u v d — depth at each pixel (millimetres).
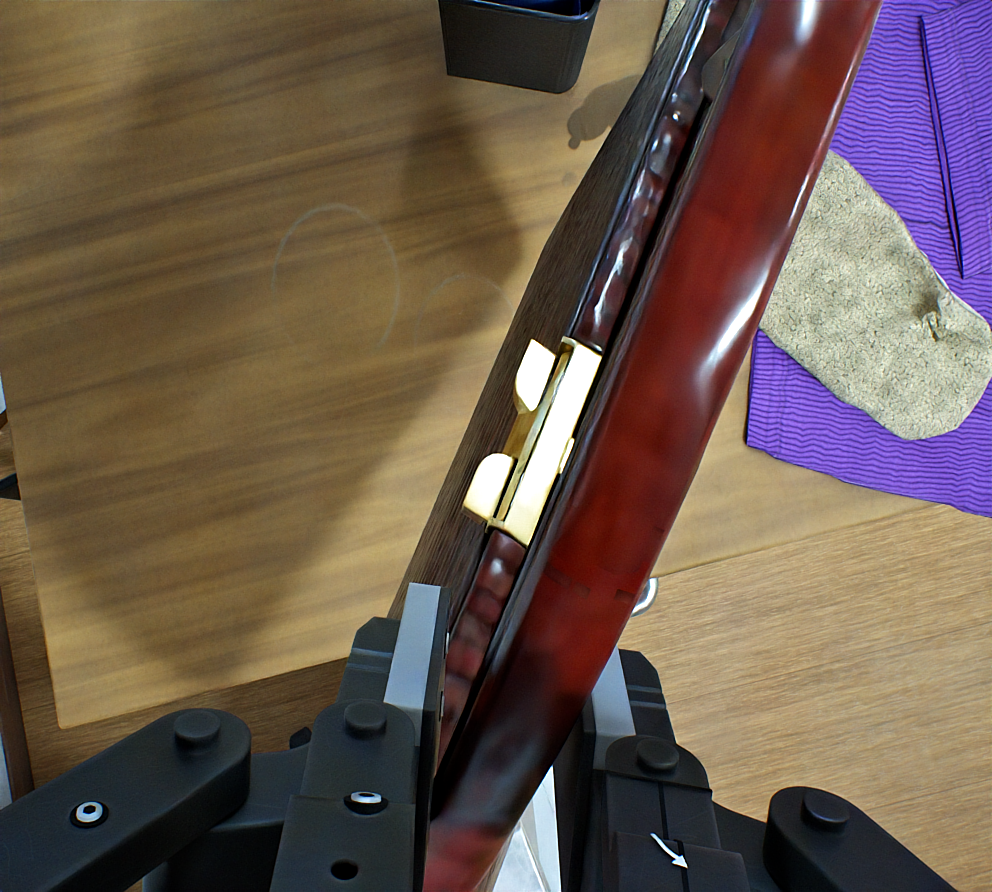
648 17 566
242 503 575
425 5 566
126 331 572
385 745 114
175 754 108
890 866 105
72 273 571
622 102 567
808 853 105
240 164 569
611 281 237
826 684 1505
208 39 567
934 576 1500
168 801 100
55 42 567
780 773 1509
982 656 1503
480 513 229
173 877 107
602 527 112
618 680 136
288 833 89
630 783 113
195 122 568
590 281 249
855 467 570
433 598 152
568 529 113
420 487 574
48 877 89
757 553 1499
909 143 564
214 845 107
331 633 577
